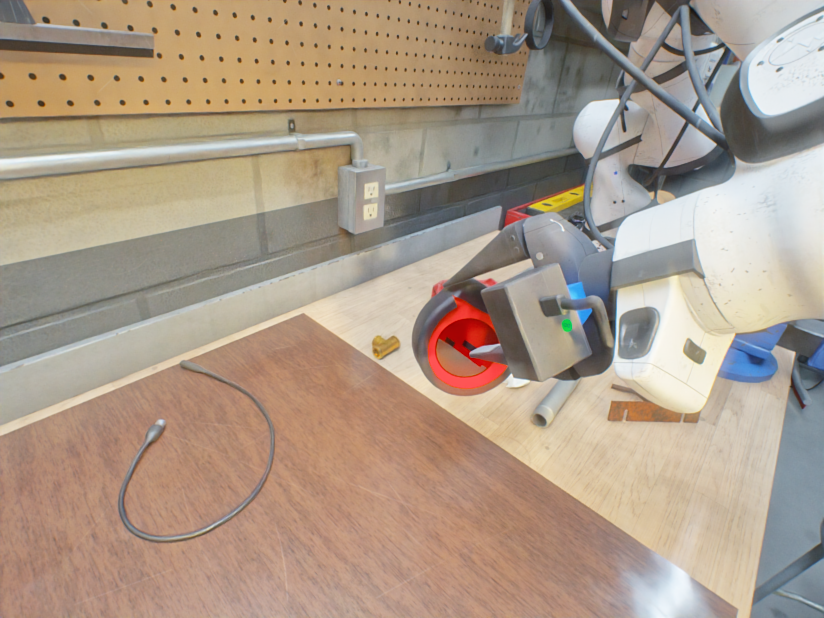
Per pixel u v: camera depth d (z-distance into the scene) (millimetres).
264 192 699
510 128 1174
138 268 600
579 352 276
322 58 659
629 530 476
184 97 540
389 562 425
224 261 694
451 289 445
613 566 439
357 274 917
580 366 336
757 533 485
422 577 415
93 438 528
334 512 467
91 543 420
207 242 660
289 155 706
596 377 712
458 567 426
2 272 492
